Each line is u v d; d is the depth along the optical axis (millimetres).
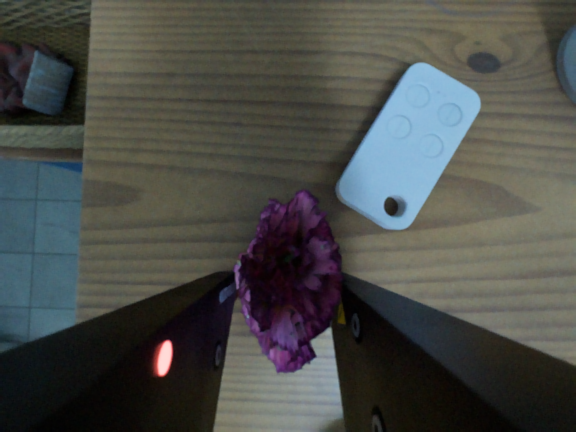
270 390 138
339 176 141
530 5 143
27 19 600
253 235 141
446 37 143
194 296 66
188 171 142
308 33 144
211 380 75
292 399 138
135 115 143
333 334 98
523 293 138
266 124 142
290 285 92
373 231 140
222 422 138
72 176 1058
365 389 60
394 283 139
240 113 143
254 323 110
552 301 137
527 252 138
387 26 143
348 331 76
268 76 143
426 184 130
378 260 139
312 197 101
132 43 145
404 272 139
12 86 585
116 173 143
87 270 141
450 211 140
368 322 59
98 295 141
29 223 1054
